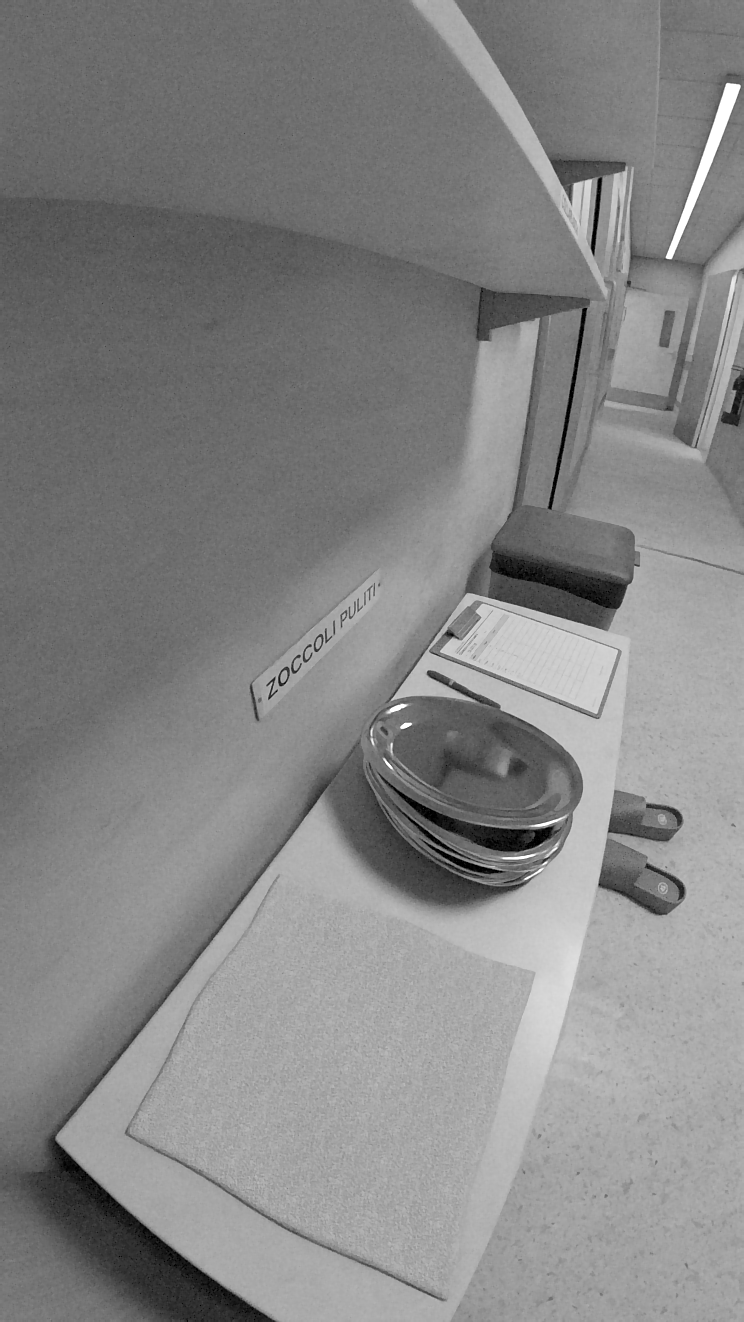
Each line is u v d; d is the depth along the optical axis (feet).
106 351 0.721
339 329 1.291
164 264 0.743
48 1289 0.463
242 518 1.204
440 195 0.618
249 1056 1.193
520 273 1.431
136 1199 0.844
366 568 1.986
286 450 1.272
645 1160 1.647
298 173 0.519
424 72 0.261
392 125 0.369
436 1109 1.071
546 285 1.686
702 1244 1.221
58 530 0.765
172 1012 1.294
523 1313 1.135
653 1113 1.837
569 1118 1.895
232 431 1.068
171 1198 0.860
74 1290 0.505
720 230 13.127
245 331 0.986
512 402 3.515
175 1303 0.650
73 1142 0.941
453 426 2.432
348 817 1.927
